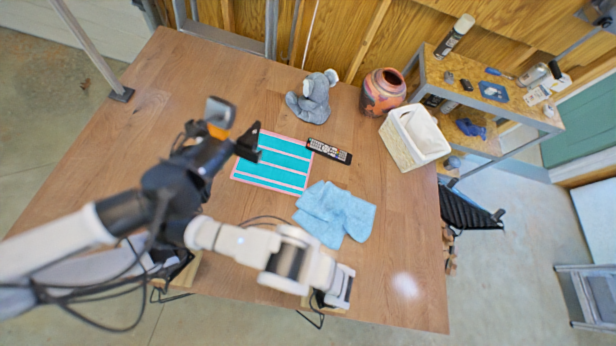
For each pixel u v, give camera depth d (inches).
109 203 11.54
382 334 53.48
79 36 23.92
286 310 51.05
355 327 52.79
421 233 34.07
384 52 56.39
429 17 48.00
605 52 44.62
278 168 32.87
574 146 81.56
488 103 45.16
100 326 12.22
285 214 30.62
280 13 52.42
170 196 11.93
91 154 28.17
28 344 40.24
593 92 82.82
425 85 43.64
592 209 77.93
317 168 34.46
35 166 51.15
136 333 43.97
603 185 76.78
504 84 49.08
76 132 55.93
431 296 30.67
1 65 58.24
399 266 31.32
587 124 80.37
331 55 59.54
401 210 34.85
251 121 35.11
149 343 43.82
